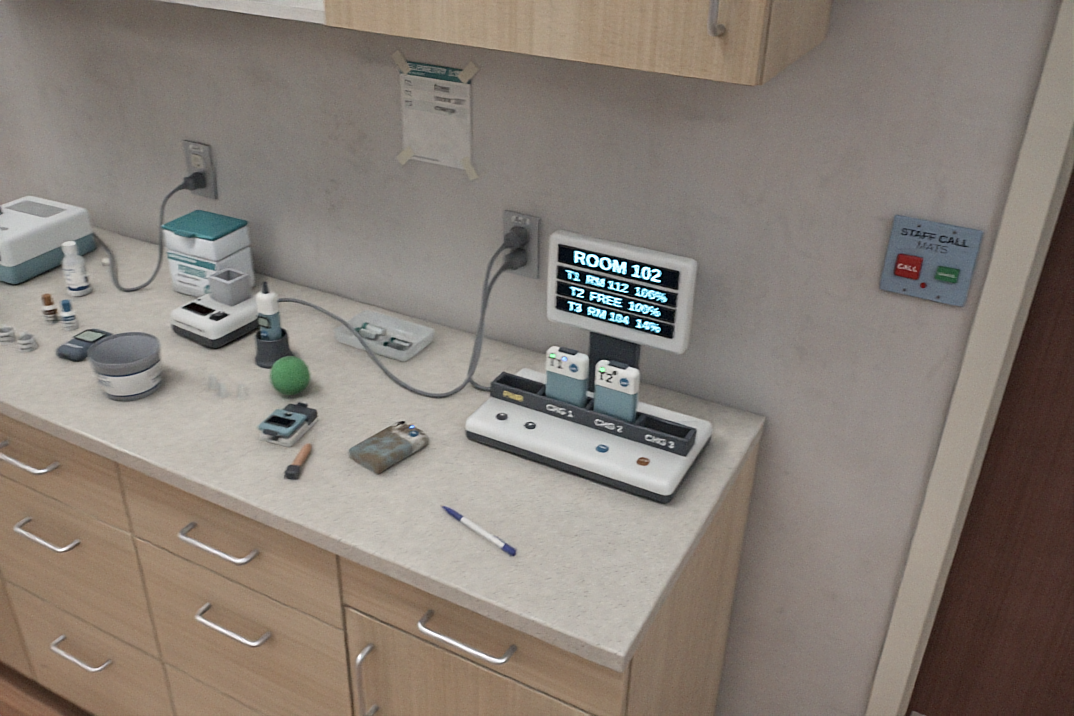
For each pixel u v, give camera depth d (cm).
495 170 162.4
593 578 122.7
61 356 167.4
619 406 142.3
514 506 135.0
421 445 145.8
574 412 145.7
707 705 180.1
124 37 190.9
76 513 165.2
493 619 119.9
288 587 143.5
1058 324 140.8
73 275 186.8
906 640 161.5
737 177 142.5
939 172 128.7
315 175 182.2
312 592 141.0
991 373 135.6
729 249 148.0
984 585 164.5
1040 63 117.8
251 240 198.2
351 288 190.4
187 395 158.5
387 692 142.8
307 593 141.8
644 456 139.4
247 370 165.9
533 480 140.4
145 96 195.2
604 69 145.3
